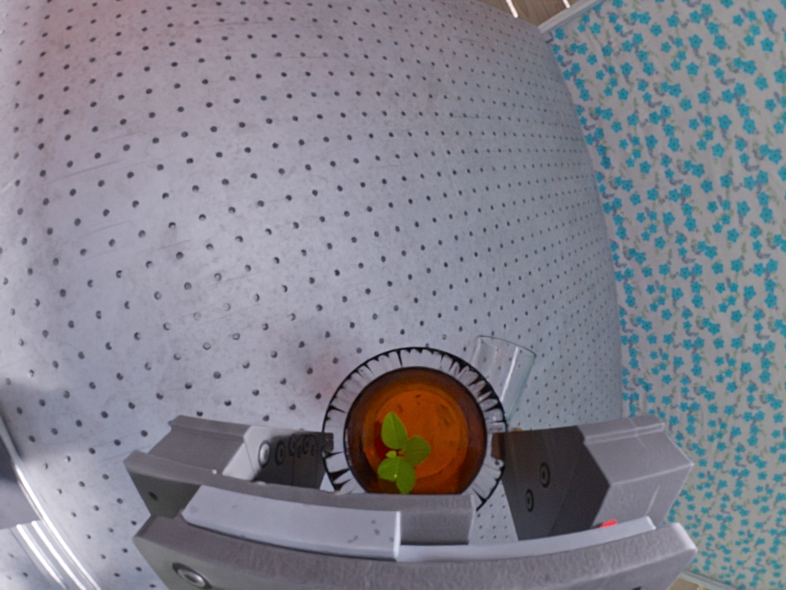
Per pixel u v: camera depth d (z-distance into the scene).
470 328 0.367
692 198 0.387
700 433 0.432
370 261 0.309
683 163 0.382
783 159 0.222
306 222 0.281
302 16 0.277
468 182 0.372
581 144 0.529
